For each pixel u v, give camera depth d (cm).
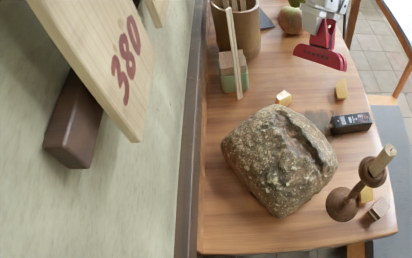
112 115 13.2
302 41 58.4
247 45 53.9
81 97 12.1
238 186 43.9
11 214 8.6
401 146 107.6
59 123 11.3
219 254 39.0
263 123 39.4
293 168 35.6
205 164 46.8
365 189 37.1
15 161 9.3
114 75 12.7
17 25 9.2
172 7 36.7
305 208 40.0
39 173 10.8
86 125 12.5
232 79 50.3
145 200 23.7
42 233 10.3
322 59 37.6
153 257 23.9
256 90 53.1
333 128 44.5
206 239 40.2
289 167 35.7
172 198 32.0
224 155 43.1
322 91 50.6
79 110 12.0
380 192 38.5
